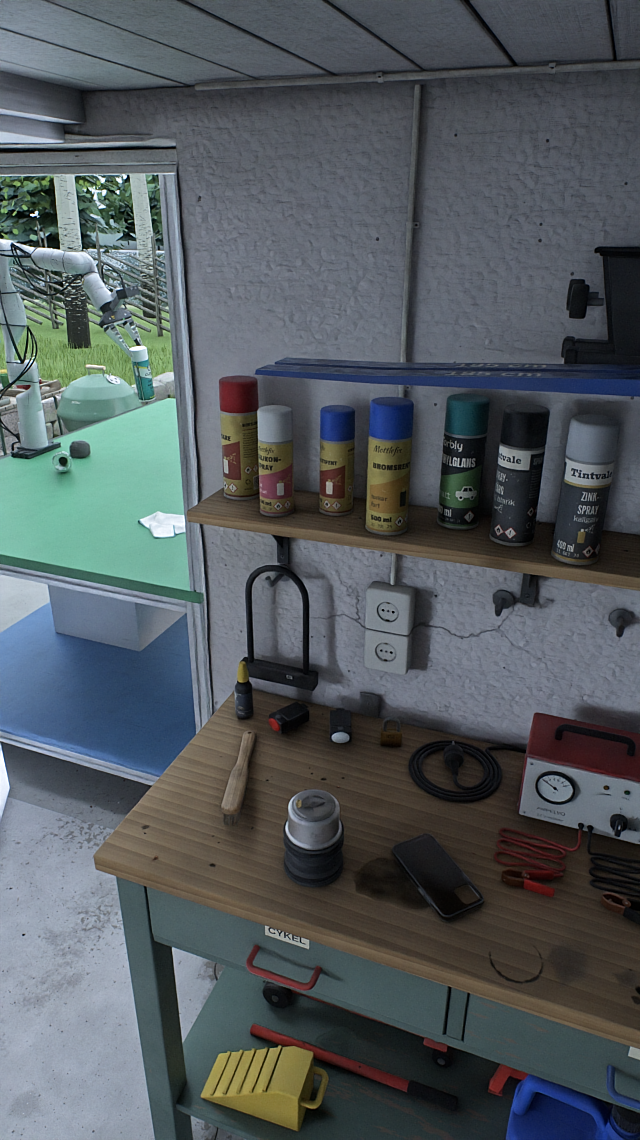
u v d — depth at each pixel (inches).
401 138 42.46
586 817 46.84
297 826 42.51
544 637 51.43
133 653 112.52
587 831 47.90
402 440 43.45
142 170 55.27
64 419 169.40
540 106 39.62
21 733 94.94
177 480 106.44
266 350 50.33
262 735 56.47
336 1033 61.24
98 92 47.35
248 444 49.72
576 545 41.62
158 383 300.81
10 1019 70.64
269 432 46.11
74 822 93.67
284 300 48.54
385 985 42.30
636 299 35.15
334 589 55.79
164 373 319.23
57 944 77.97
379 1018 43.91
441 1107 56.21
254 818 48.68
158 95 46.18
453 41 33.29
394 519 45.34
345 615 56.32
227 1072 57.45
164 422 136.24
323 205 45.34
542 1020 39.11
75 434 128.25
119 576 77.98
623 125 38.76
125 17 29.91
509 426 41.96
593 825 46.89
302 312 48.40
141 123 47.27
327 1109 56.02
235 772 50.39
